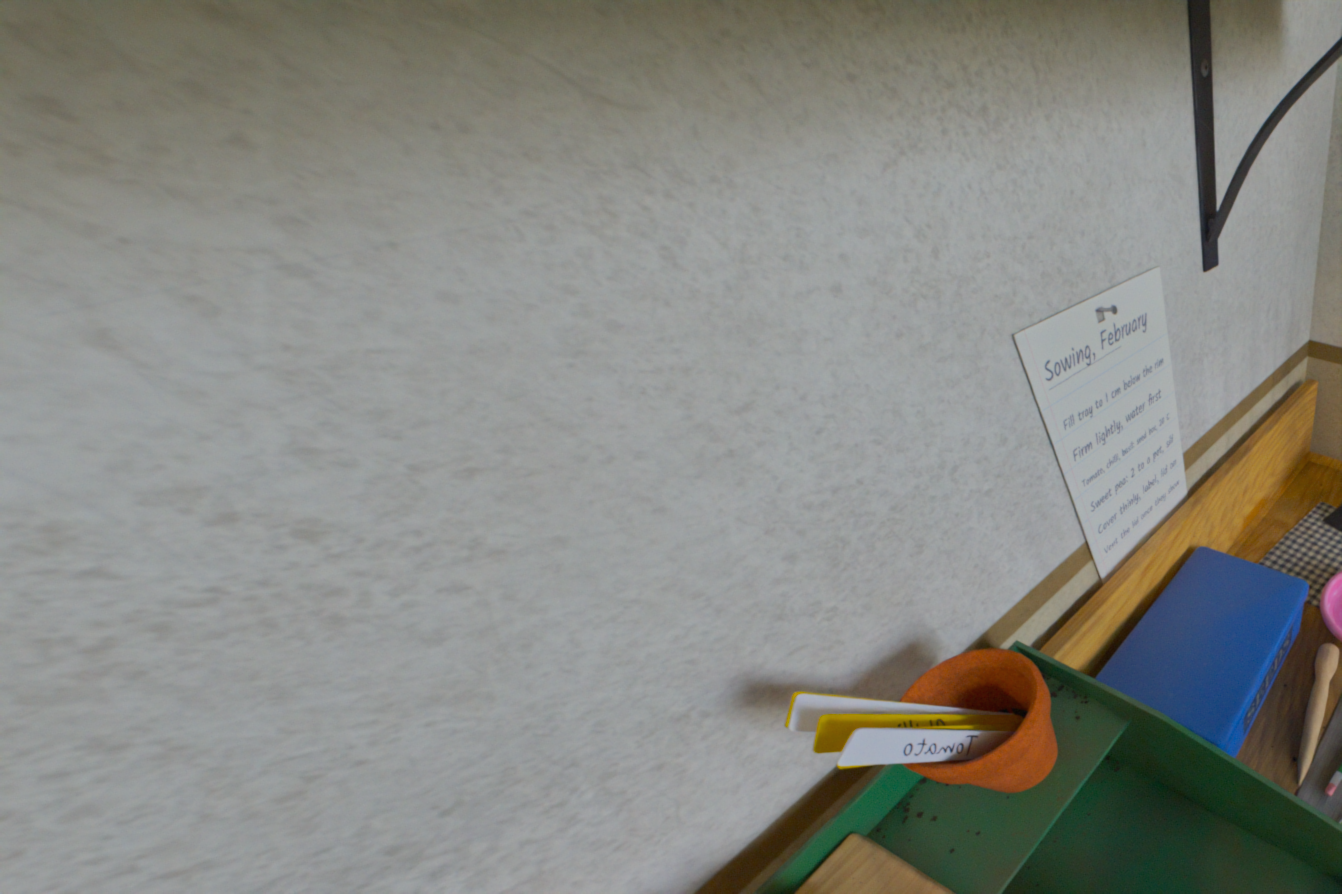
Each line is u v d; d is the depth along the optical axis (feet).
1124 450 1.281
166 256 0.323
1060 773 0.957
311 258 0.361
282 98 0.334
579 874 0.632
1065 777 0.953
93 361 0.316
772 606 0.710
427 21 0.365
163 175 0.314
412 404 0.416
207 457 0.355
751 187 0.539
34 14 0.276
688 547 0.605
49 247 0.297
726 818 0.765
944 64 0.648
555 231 0.444
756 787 0.787
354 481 0.406
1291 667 1.653
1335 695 1.590
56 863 0.362
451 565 0.462
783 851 0.870
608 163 0.455
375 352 0.394
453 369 0.426
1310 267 1.885
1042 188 0.830
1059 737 1.004
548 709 0.552
